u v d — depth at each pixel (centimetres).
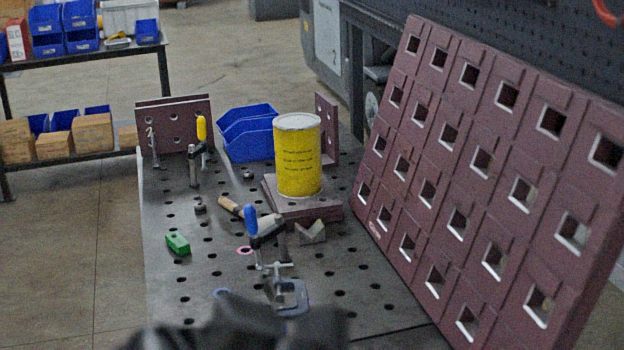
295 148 200.5
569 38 126.2
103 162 480.8
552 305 297.9
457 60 162.7
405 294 167.9
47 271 342.8
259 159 252.4
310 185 206.9
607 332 276.2
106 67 745.0
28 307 311.9
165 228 205.6
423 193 170.8
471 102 153.3
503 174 138.0
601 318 285.8
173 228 206.2
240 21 955.4
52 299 318.3
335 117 236.3
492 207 139.9
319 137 204.3
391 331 154.4
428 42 178.4
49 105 620.7
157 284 176.4
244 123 259.8
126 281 332.4
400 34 212.9
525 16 140.4
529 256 125.0
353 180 232.9
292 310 161.1
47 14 413.3
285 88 632.3
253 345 64.2
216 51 787.1
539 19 135.4
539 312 123.5
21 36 387.9
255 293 171.2
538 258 123.1
